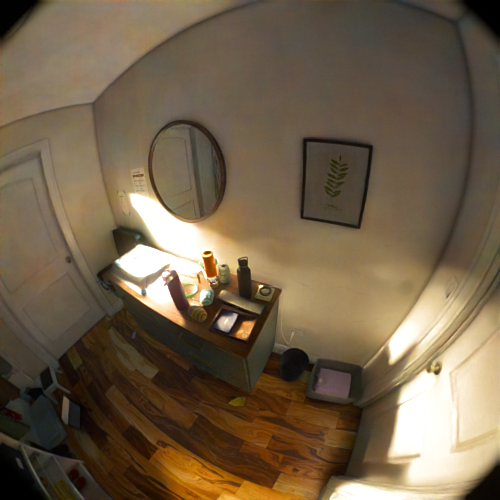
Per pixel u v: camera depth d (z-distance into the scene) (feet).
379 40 0.878
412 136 1.436
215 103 2.328
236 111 2.291
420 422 1.053
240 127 2.412
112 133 3.627
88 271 4.917
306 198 2.517
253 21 1.298
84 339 4.783
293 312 3.893
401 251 2.225
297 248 3.064
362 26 0.838
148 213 4.476
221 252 3.924
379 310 2.875
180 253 4.650
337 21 0.932
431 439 0.636
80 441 1.608
